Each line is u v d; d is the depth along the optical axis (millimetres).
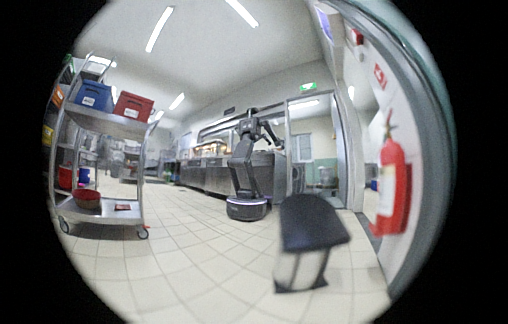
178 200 1809
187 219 1102
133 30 717
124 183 2024
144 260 325
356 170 1238
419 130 119
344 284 215
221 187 2189
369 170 2983
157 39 1221
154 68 1976
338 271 323
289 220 422
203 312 154
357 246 468
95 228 265
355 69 1713
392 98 266
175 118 5045
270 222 1223
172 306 132
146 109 666
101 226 336
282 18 1107
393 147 251
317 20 806
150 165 5171
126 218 439
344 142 1620
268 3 848
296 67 2175
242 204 1229
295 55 1900
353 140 1313
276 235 903
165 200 1641
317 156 4365
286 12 973
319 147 4362
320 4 343
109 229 377
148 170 5126
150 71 2026
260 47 1814
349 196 1335
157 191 2159
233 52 1954
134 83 2224
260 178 1722
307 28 1196
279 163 1784
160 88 2810
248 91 2948
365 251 375
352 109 1339
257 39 1623
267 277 404
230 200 1302
